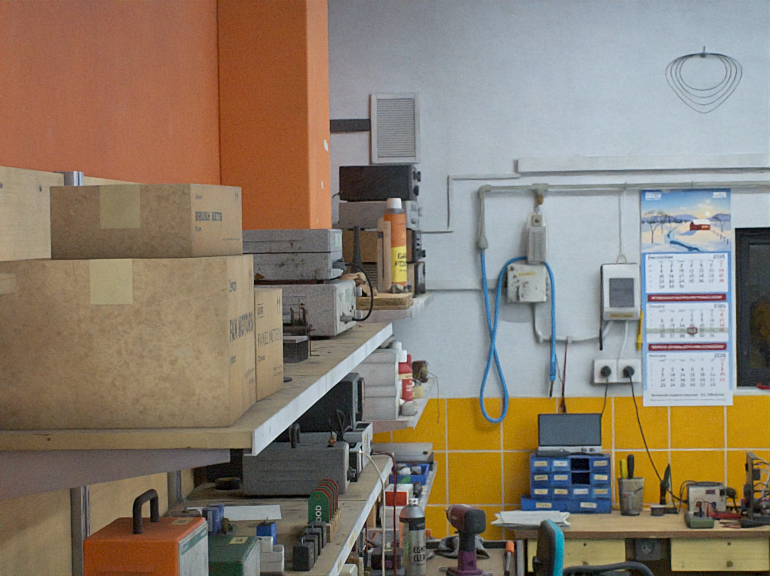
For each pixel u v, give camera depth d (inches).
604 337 279.76
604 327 279.71
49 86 115.38
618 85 278.42
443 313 281.19
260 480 147.16
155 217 85.81
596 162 277.82
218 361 84.19
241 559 95.64
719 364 278.26
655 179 278.51
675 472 279.44
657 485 279.66
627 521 265.22
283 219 182.58
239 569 95.14
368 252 254.82
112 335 84.30
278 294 103.15
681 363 278.62
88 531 115.61
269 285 151.26
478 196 278.82
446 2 279.65
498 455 281.06
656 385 278.96
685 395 278.82
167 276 84.14
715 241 277.80
